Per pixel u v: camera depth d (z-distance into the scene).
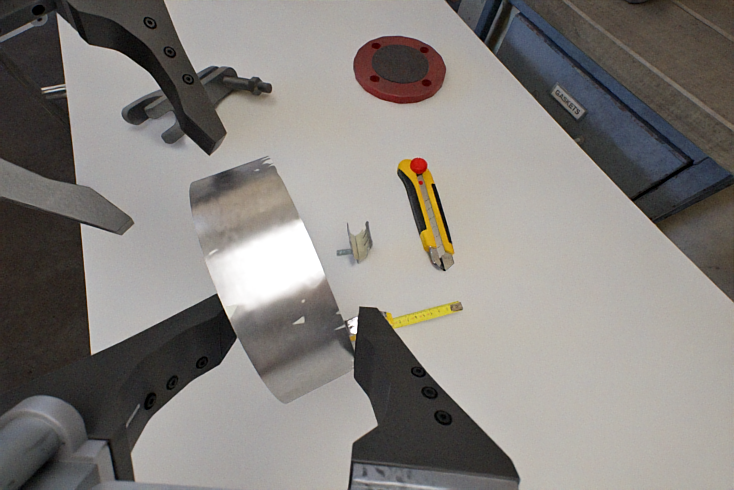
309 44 0.595
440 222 0.418
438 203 0.431
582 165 0.499
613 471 0.323
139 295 0.374
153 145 0.472
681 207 0.827
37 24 0.160
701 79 0.449
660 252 0.437
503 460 0.082
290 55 0.578
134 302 0.370
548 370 0.361
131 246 0.400
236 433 0.319
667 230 0.943
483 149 0.503
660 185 0.524
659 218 0.878
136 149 0.467
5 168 0.128
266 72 0.555
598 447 0.331
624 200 0.473
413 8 0.663
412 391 0.103
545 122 0.536
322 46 0.594
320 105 0.527
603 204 0.468
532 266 0.418
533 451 0.326
